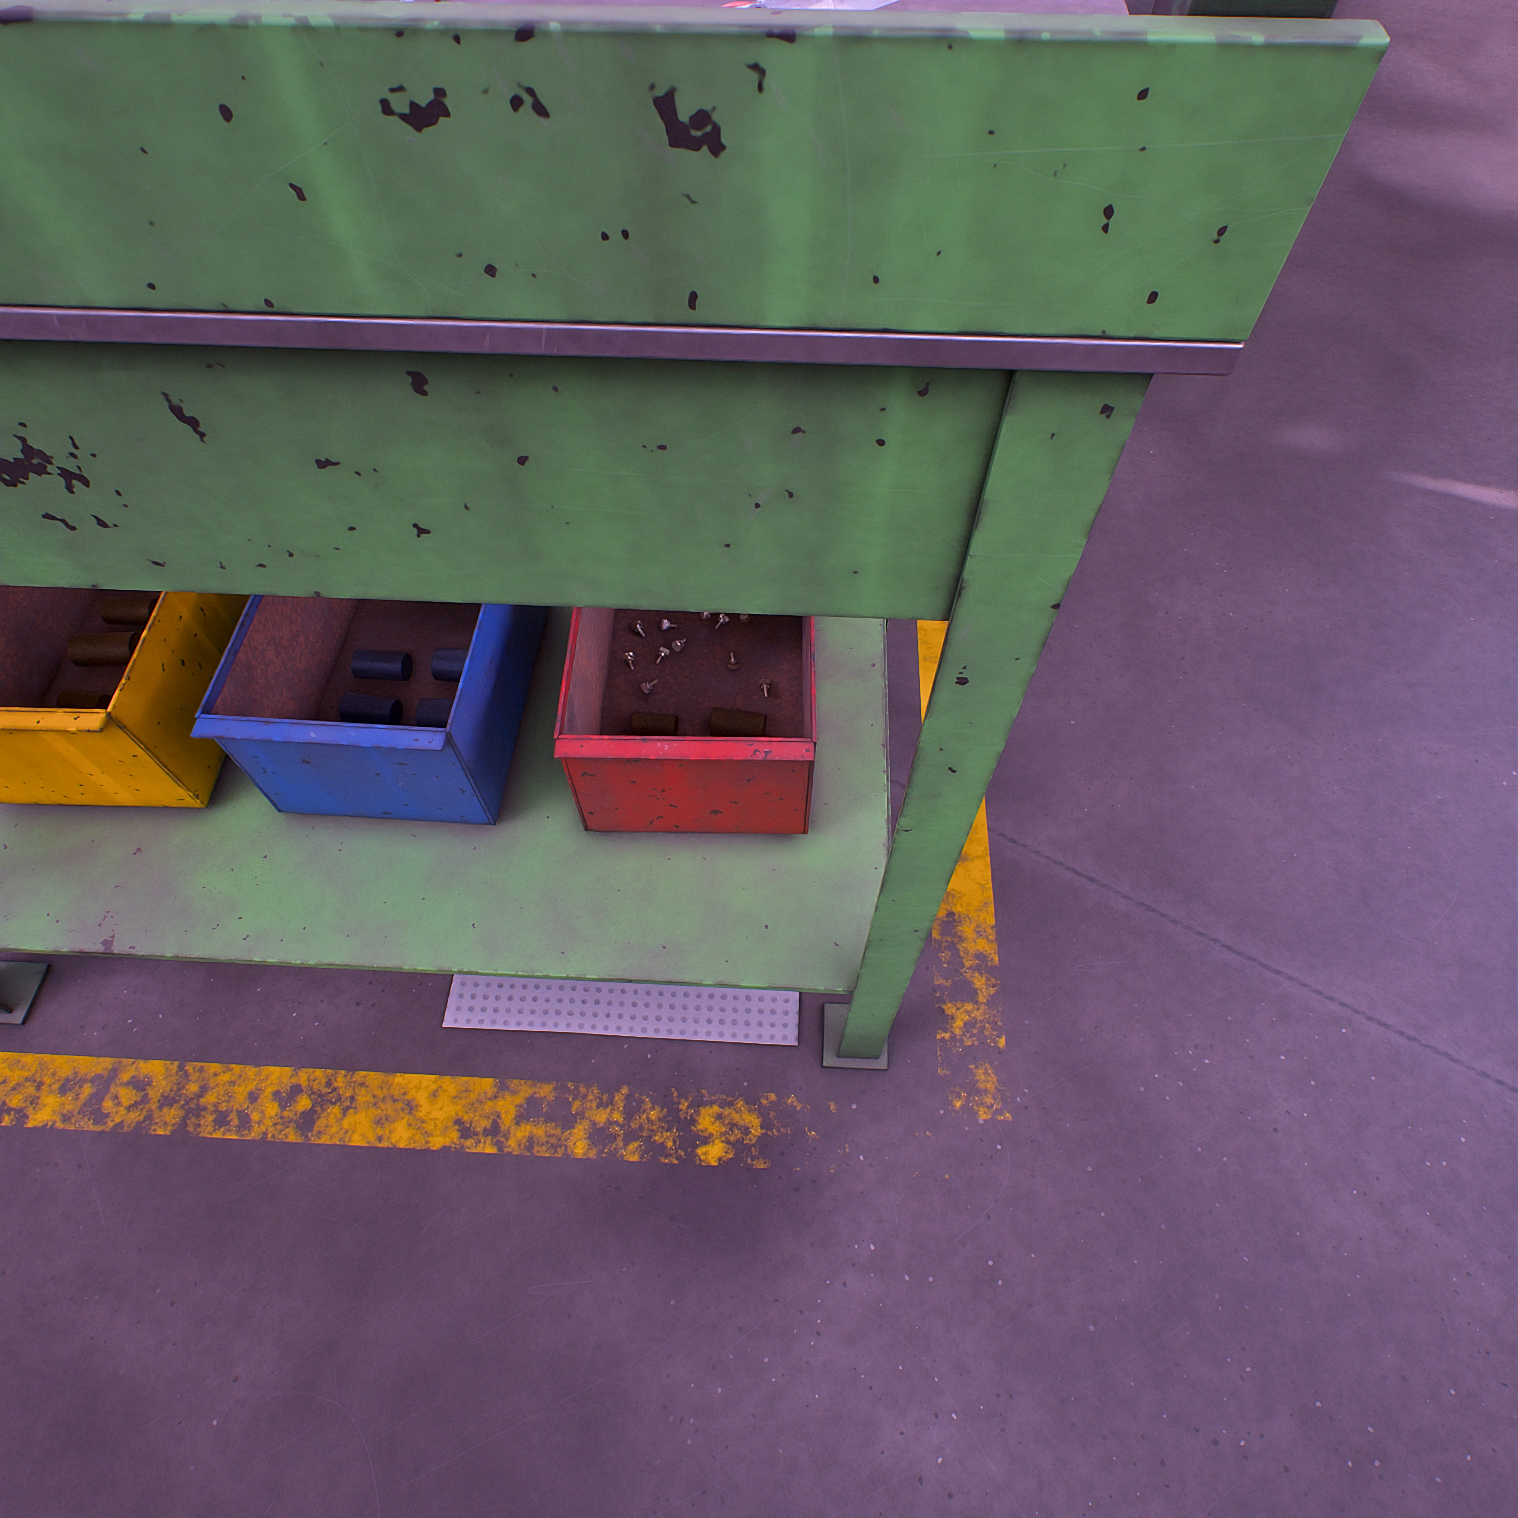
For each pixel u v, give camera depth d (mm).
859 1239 953
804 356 303
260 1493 848
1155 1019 1068
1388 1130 1005
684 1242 952
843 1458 860
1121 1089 1028
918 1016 1071
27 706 1003
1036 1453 861
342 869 935
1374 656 1336
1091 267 274
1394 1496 844
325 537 406
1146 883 1155
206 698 823
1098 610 1382
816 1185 979
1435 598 1392
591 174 260
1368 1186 977
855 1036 970
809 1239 953
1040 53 230
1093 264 273
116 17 235
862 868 934
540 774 992
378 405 347
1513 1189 975
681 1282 934
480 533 399
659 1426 873
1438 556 1435
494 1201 972
